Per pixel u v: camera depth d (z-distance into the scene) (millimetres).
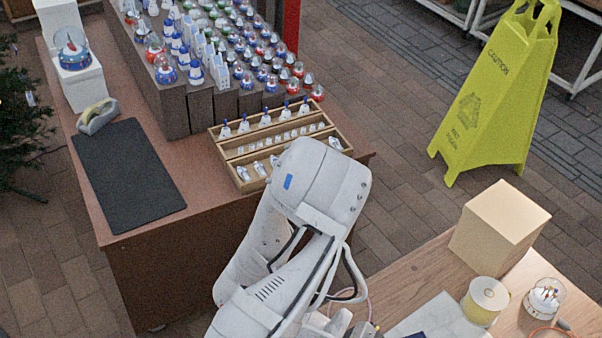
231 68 1858
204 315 2045
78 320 2004
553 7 1972
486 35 3319
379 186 2569
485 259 1133
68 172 2531
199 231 1611
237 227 1690
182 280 1746
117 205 1532
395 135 2837
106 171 1624
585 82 3011
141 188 1583
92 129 1723
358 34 3532
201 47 1814
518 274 1177
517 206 1114
